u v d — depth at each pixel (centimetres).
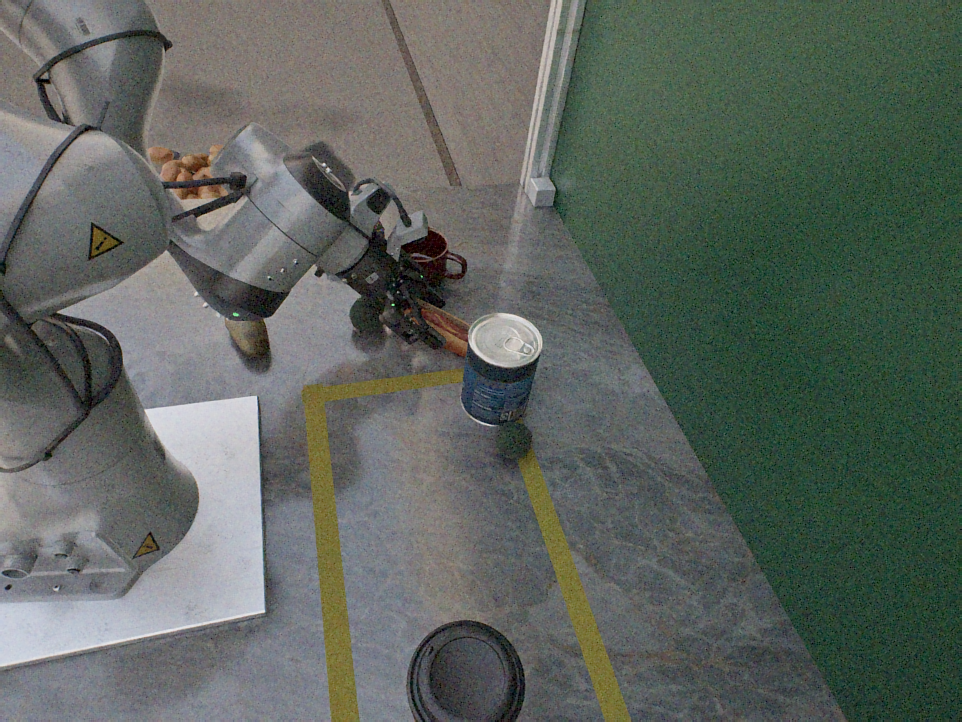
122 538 57.0
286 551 65.1
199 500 66.7
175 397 76.7
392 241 75.9
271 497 69.1
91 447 50.0
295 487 70.2
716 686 60.6
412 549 66.7
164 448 61.5
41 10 52.7
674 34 73.2
